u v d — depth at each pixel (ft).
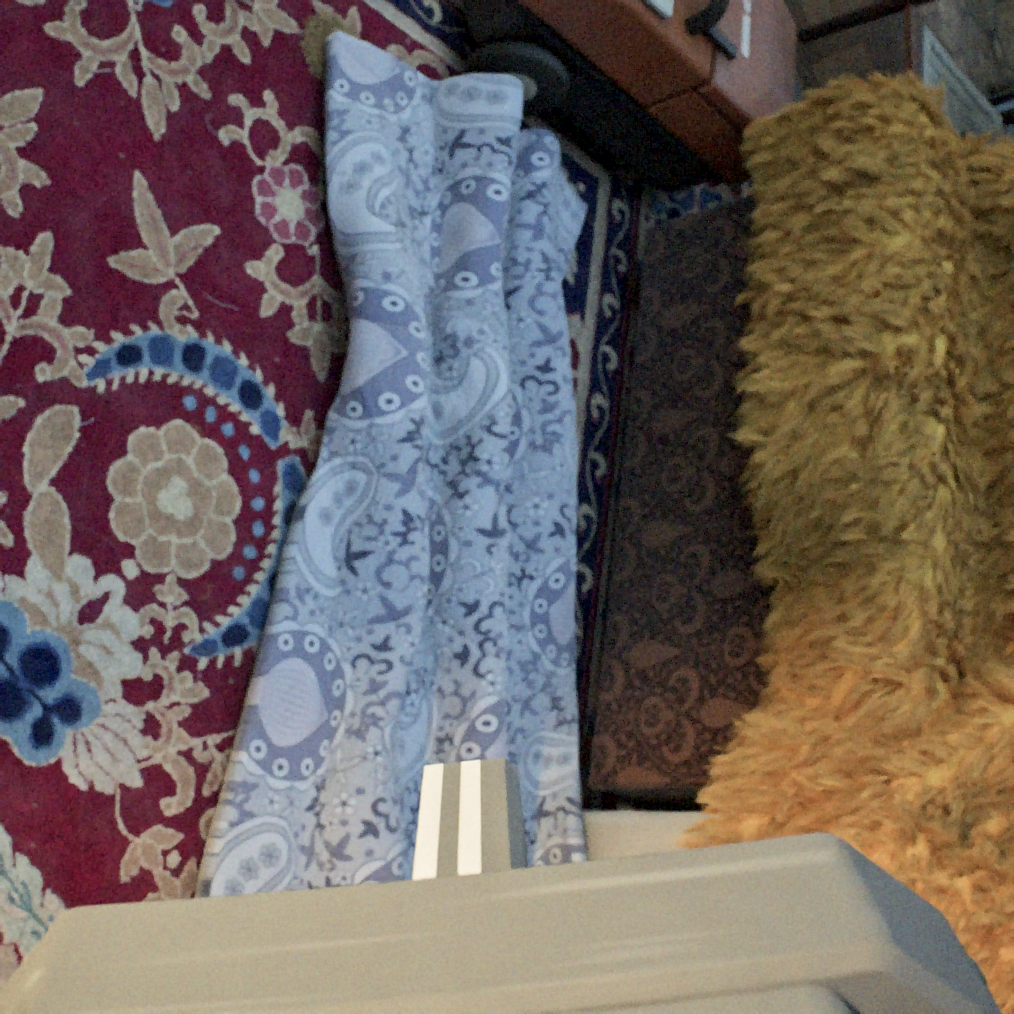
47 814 3.022
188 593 3.426
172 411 3.472
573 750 4.251
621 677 4.356
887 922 0.431
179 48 3.654
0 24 3.223
